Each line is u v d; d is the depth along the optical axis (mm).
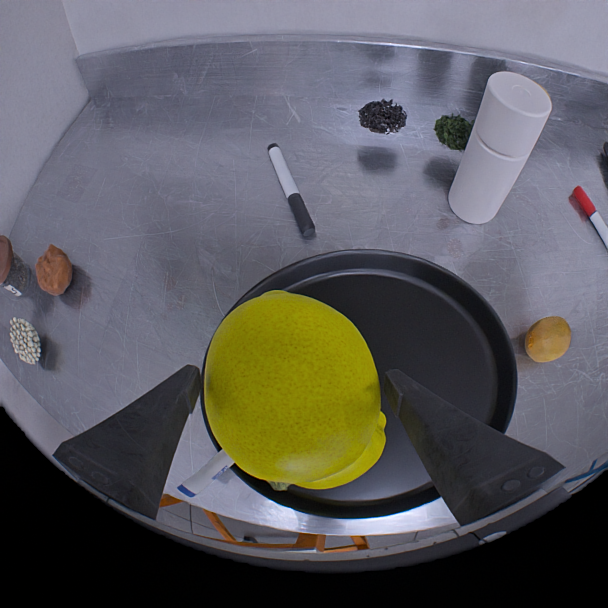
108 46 501
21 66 347
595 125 469
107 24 465
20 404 153
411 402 80
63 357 214
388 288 305
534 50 436
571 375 208
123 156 432
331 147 437
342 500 151
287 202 378
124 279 301
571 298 272
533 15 393
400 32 456
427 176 401
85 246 324
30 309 242
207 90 519
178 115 492
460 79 456
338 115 481
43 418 209
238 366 91
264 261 327
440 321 277
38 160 426
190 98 522
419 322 279
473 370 238
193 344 260
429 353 256
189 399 78
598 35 381
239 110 494
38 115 417
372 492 157
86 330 248
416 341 266
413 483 160
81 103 547
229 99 514
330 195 385
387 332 274
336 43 439
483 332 261
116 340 249
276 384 85
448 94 479
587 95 429
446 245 335
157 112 500
